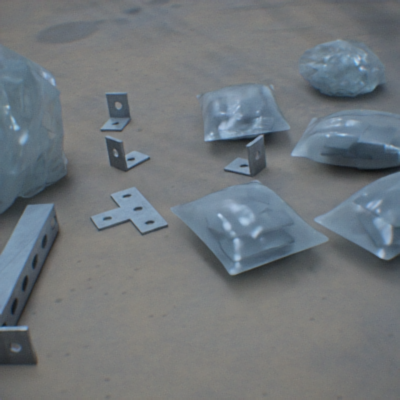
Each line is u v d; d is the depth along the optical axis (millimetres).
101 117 1628
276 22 1996
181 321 1047
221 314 1049
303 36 1889
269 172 1353
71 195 1368
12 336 990
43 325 1073
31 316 1093
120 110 1594
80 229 1271
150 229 1236
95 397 944
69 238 1252
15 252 1145
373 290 1052
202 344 1003
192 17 2107
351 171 1324
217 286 1102
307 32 1910
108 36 2058
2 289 1071
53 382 974
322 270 1104
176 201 1309
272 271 1116
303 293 1066
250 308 1052
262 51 1836
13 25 2249
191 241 1204
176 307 1073
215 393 927
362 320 1004
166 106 1635
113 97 1585
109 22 2157
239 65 1778
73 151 1511
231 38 1934
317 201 1257
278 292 1074
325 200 1257
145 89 1725
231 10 2119
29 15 2313
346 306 1031
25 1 2450
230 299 1074
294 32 1920
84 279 1153
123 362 991
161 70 1808
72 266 1185
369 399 887
